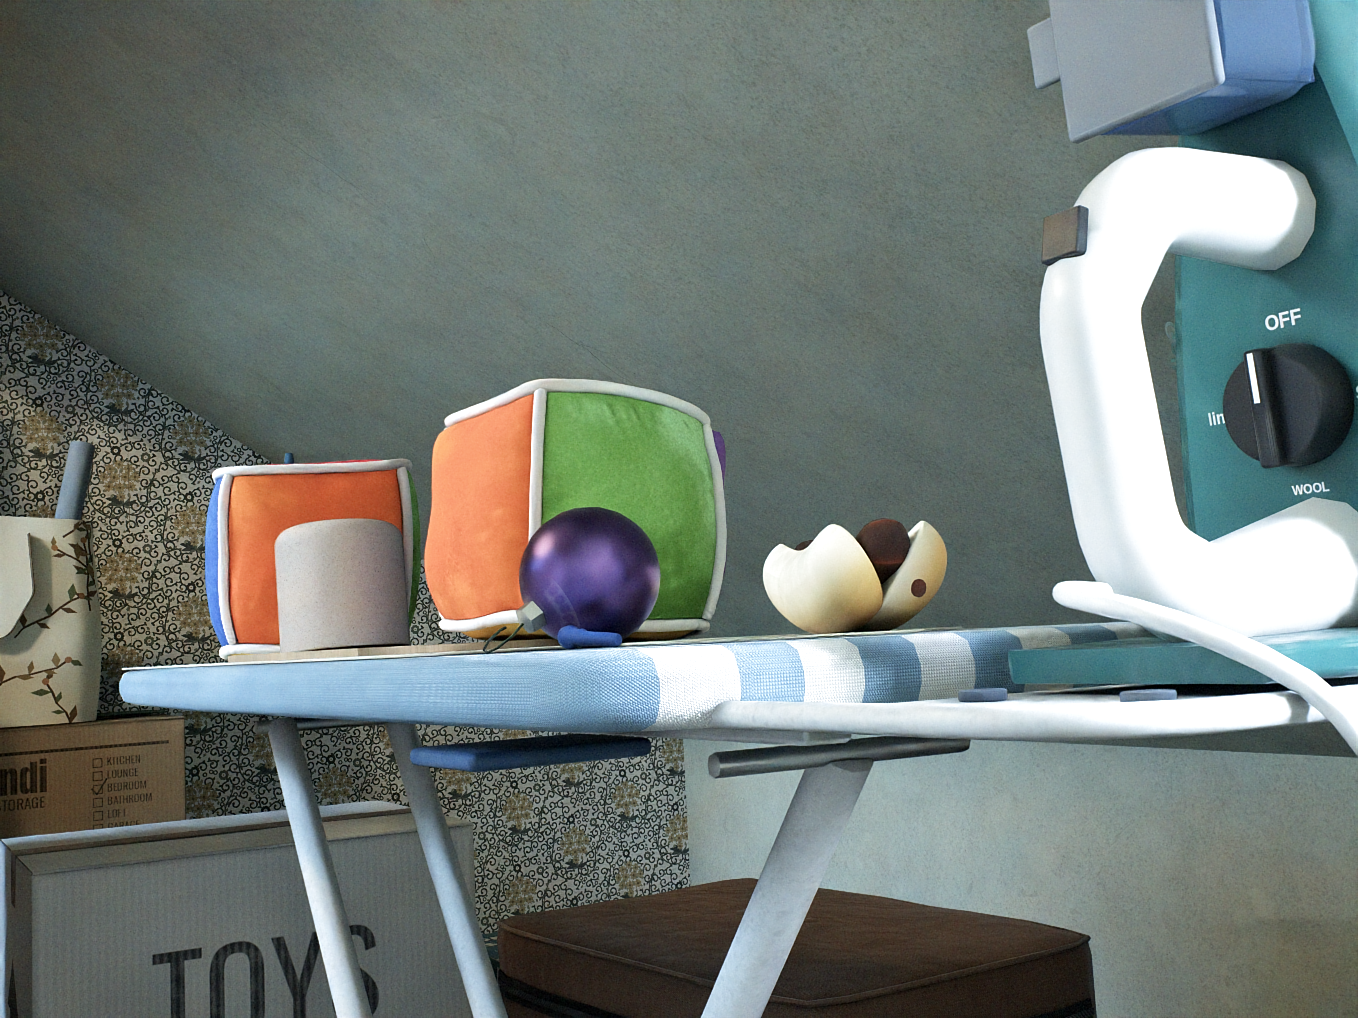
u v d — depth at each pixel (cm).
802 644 45.8
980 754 272.4
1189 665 40.2
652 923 153.1
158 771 260.3
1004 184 134.7
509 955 158.3
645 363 197.4
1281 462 46.0
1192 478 50.8
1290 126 46.3
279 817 183.8
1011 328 154.0
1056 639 50.8
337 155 184.2
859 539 65.0
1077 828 252.6
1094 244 42.0
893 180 141.1
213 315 252.2
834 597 65.1
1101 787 248.2
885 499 202.0
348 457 288.5
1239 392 47.2
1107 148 125.2
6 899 169.0
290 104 178.2
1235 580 42.6
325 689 61.8
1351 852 210.0
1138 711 32.8
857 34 126.1
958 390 169.1
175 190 214.3
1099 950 248.6
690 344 187.3
